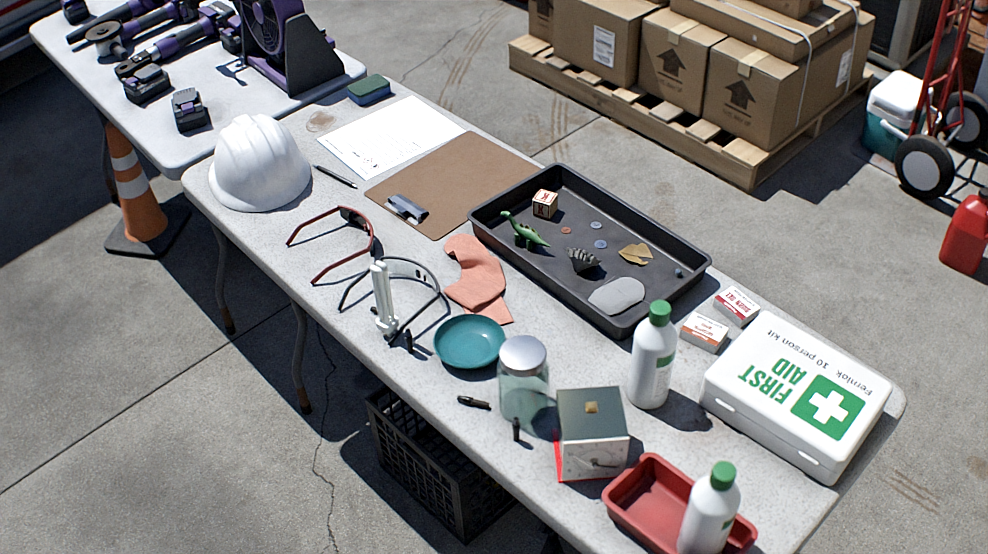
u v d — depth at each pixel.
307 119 2.035
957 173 3.095
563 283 1.540
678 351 1.486
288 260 1.671
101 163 2.917
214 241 2.858
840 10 2.979
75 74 2.290
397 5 4.115
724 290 1.591
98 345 2.514
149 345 2.514
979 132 3.089
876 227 2.858
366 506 2.116
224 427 2.292
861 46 3.169
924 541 1.972
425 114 2.032
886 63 3.496
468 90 3.504
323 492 2.145
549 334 1.521
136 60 2.229
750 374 1.347
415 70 3.636
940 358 2.415
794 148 3.168
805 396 1.310
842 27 3.005
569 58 3.391
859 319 2.543
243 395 2.375
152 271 2.756
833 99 3.202
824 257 2.749
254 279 2.718
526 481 1.303
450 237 1.704
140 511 2.086
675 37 2.991
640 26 3.115
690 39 2.949
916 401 2.302
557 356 1.484
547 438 1.360
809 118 3.104
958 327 2.504
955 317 2.536
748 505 1.257
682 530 1.163
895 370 2.389
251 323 2.578
